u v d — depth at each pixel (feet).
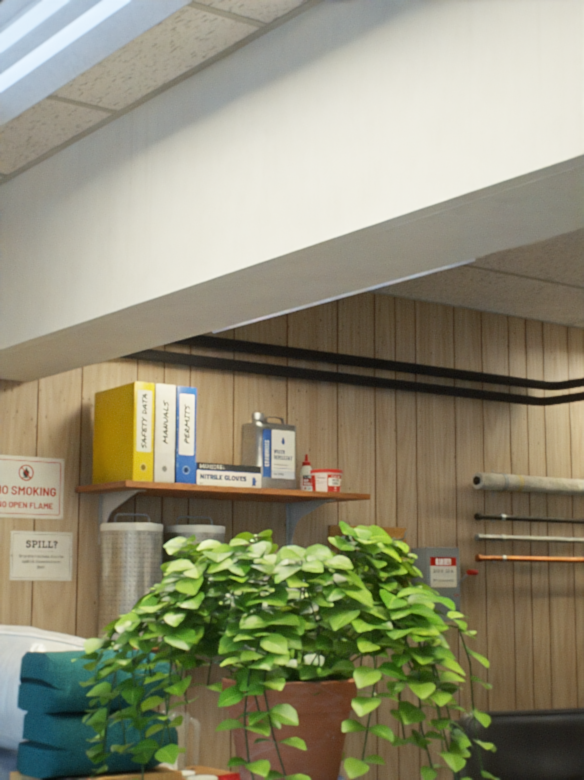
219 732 14.576
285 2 8.394
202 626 4.775
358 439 16.222
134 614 4.894
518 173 6.826
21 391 13.667
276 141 8.634
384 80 7.785
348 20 8.122
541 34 6.781
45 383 13.838
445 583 16.379
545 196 7.193
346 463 16.068
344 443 16.086
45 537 13.620
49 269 11.205
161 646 5.146
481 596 17.118
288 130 8.535
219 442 15.025
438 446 16.984
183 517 14.110
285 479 14.713
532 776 9.060
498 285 16.199
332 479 14.810
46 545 13.616
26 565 13.461
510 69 6.941
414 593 4.794
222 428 15.072
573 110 6.557
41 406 13.780
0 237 12.097
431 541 16.724
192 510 14.709
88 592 13.845
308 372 15.603
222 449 15.038
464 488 17.165
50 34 8.547
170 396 13.474
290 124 8.523
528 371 18.123
